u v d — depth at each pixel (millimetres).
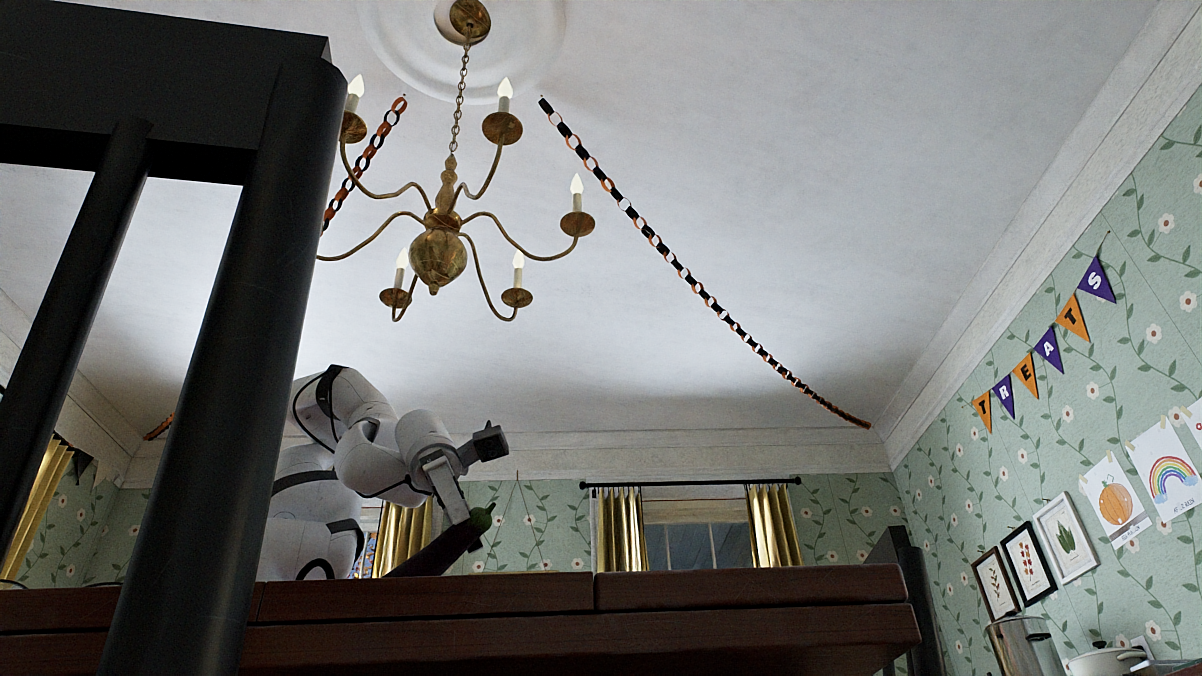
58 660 402
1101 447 2643
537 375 3804
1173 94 2293
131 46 276
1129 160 2485
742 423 4325
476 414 4087
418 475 1014
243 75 277
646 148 2652
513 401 3997
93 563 3734
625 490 4130
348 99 1484
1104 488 2628
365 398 1294
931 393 3860
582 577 446
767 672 480
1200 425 2230
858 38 2342
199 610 178
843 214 2975
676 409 4156
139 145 246
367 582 437
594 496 4085
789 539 3939
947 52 2400
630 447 4313
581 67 2374
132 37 279
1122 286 2538
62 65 263
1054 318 2890
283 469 1260
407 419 1104
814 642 431
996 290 3275
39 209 2732
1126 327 2521
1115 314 2571
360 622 424
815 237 3075
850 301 3438
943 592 3754
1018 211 3002
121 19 284
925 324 3617
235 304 218
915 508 4046
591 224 1689
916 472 4031
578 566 3869
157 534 184
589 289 3271
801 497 4188
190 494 189
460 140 2581
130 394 3749
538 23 2232
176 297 3169
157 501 189
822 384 4020
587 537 3969
